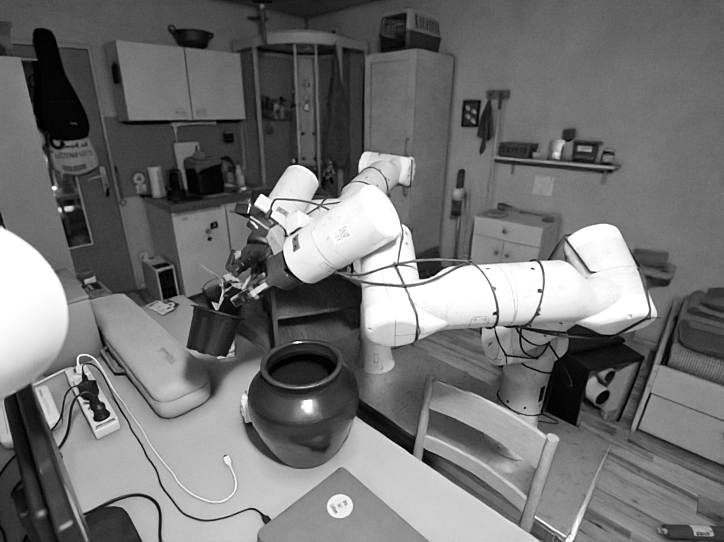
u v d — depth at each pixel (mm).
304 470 836
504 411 895
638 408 1843
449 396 987
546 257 2748
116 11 2787
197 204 3053
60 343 348
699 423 1670
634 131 2334
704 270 2267
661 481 1610
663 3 2065
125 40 2883
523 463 1075
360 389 1380
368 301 602
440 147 3172
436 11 3002
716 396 1601
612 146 2438
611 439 1843
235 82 3329
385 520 705
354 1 3394
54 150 2662
